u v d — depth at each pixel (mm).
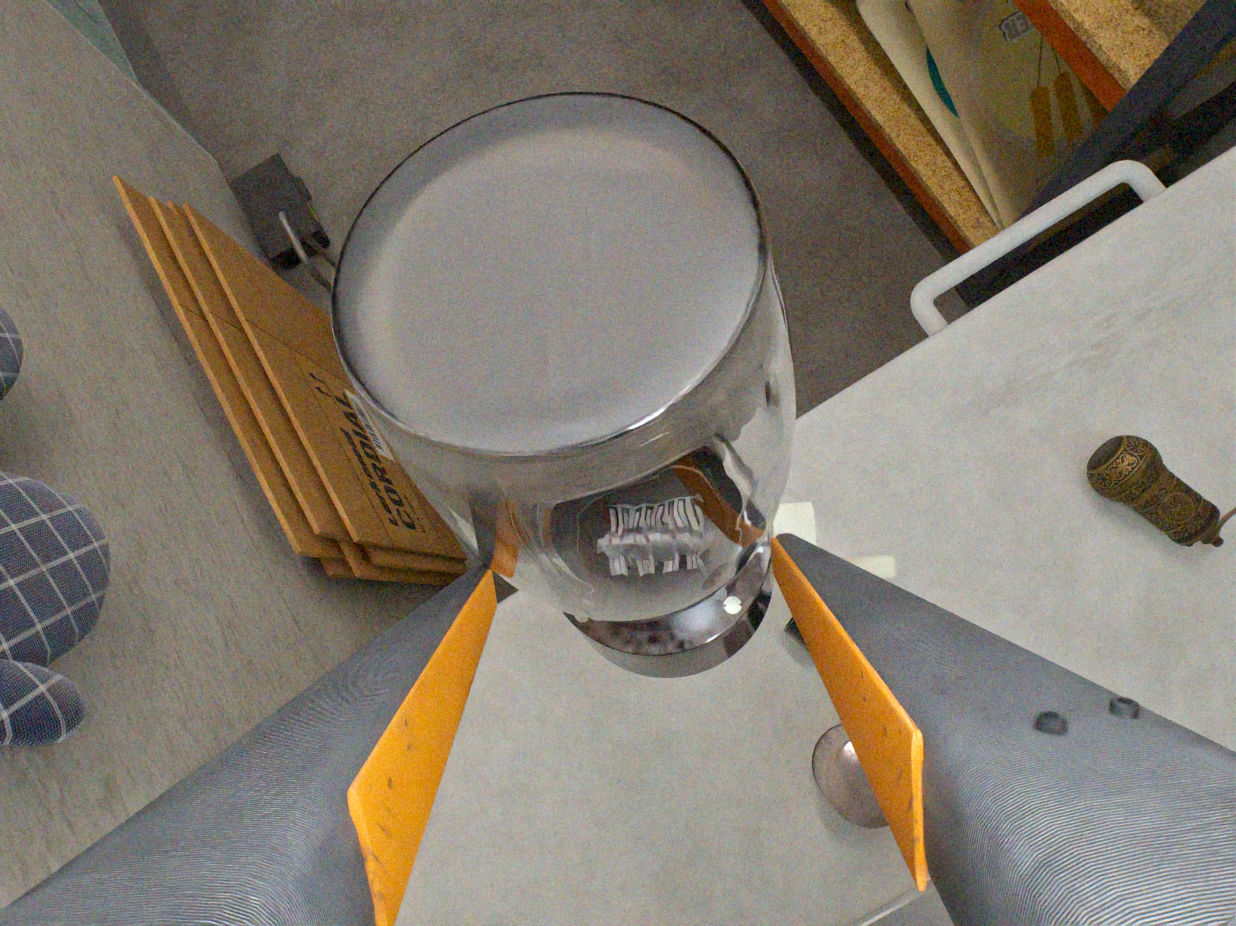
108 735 505
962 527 563
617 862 540
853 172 1548
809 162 1560
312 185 1641
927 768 84
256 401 951
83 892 70
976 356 586
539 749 558
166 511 725
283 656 775
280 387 1012
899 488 572
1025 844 65
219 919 66
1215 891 55
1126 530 554
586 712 561
